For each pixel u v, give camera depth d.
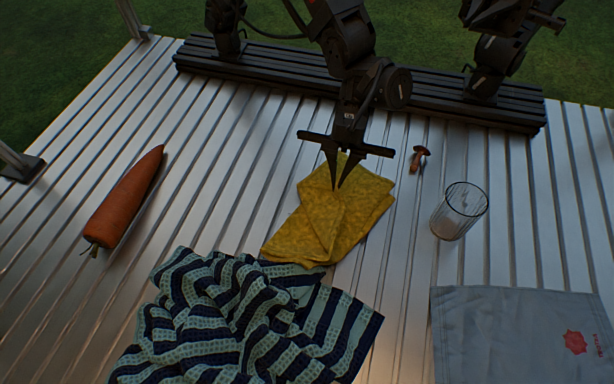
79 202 0.646
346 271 0.560
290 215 0.599
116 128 0.751
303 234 0.586
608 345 0.489
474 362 0.481
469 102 0.718
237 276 0.495
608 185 0.641
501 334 0.500
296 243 0.576
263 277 0.470
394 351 0.493
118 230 0.571
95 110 0.785
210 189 0.656
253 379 0.438
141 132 0.743
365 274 0.557
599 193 0.643
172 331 0.485
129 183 0.611
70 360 0.496
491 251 0.574
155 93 0.812
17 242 0.602
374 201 0.603
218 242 0.607
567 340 0.494
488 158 0.684
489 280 0.548
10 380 0.483
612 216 0.605
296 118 0.757
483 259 0.566
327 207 0.588
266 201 0.638
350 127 0.420
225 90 0.812
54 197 0.654
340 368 0.461
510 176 0.659
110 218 0.564
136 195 0.611
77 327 0.521
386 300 0.533
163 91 0.815
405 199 0.634
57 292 0.551
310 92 0.789
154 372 0.453
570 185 0.643
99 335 0.514
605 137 0.706
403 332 0.510
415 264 0.564
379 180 0.639
